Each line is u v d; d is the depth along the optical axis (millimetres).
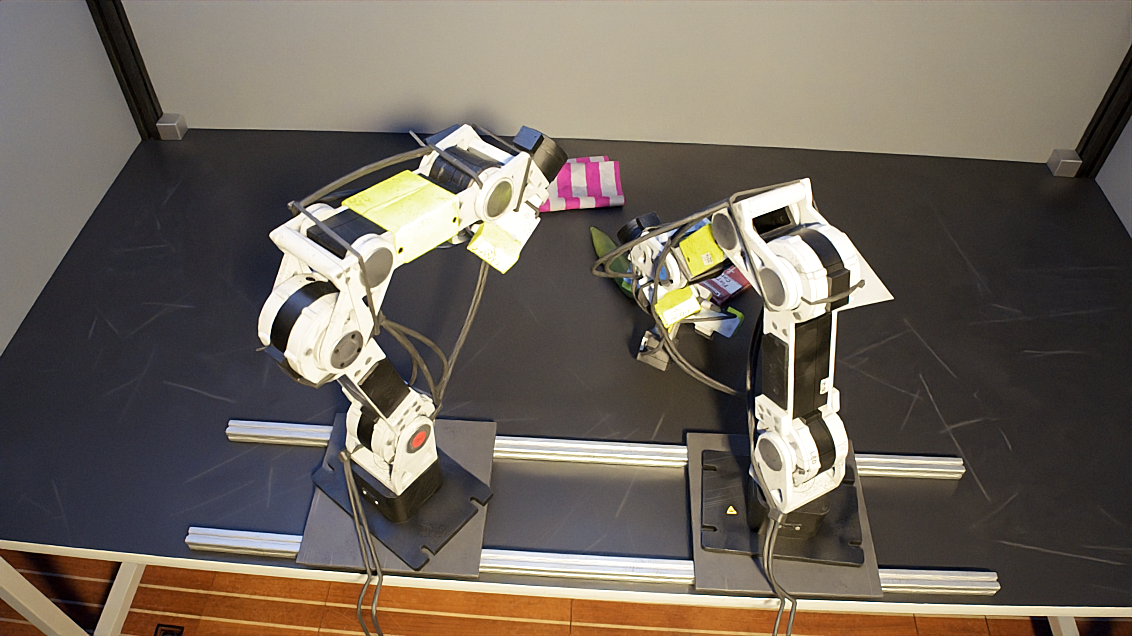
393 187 701
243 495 961
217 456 998
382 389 748
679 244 855
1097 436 1014
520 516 945
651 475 982
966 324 1147
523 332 1137
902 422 1032
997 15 1213
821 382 785
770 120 1392
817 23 1251
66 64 1216
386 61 1354
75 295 1188
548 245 1258
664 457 975
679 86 1355
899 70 1300
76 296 1187
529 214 801
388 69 1365
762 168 1391
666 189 1351
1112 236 1279
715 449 975
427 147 732
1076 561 897
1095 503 947
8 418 1034
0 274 1098
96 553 916
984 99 1326
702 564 875
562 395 1063
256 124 1466
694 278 868
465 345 1121
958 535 923
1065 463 987
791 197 733
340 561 877
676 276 877
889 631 1563
